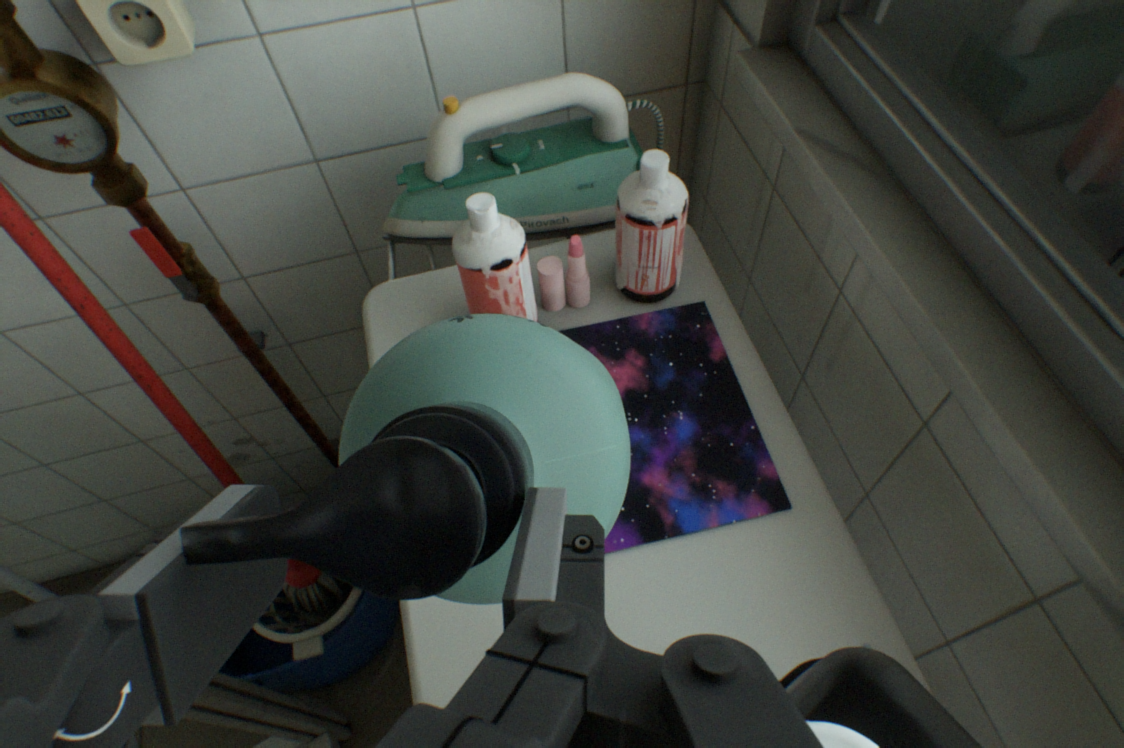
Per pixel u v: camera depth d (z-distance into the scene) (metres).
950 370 0.480
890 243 0.533
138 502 1.243
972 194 0.504
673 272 0.602
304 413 1.050
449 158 0.626
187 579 0.100
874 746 0.173
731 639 0.079
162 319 0.899
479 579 0.145
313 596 1.098
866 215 0.550
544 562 0.097
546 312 0.626
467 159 0.655
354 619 1.077
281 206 0.806
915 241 0.533
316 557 0.096
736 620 0.472
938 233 0.538
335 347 1.039
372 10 0.652
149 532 1.341
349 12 0.648
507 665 0.075
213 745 1.213
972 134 0.540
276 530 0.096
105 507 1.227
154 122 0.684
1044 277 0.458
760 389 0.572
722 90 0.780
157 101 0.668
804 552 0.495
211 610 0.106
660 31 0.752
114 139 0.594
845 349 0.654
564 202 0.668
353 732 1.215
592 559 0.105
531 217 0.676
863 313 0.607
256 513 0.120
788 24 0.673
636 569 0.494
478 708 0.069
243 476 1.266
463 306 0.634
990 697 0.562
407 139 0.778
